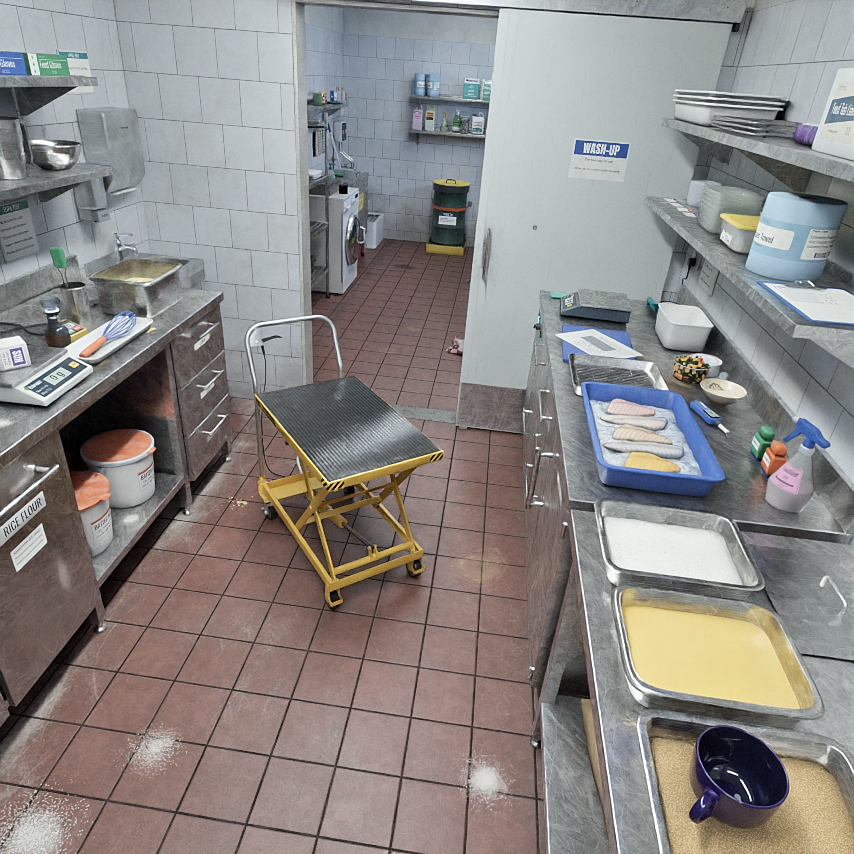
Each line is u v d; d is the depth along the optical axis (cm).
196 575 251.3
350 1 278.2
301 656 220.4
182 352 252.8
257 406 265.4
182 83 303.1
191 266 316.1
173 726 194.2
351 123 720.1
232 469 318.0
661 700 104.0
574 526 149.3
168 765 183.4
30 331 228.5
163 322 244.9
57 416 179.1
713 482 159.8
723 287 258.4
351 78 697.7
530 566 229.9
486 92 672.7
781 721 102.9
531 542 235.6
